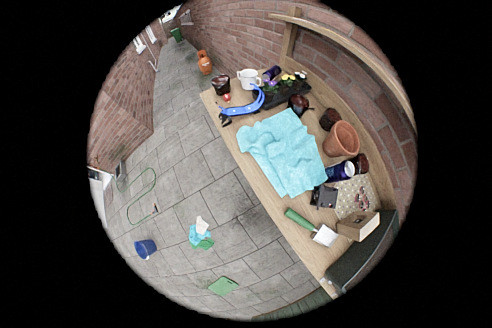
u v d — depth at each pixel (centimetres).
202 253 91.4
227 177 120.5
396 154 21.6
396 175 23.0
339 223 28.0
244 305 61.3
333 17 13.6
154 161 125.3
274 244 97.2
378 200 30.5
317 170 36.0
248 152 38.3
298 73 39.6
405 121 13.7
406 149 15.9
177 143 133.3
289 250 93.9
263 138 35.9
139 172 119.5
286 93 44.6
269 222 105.5
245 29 55.8
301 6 17.7
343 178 24.7
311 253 26.8
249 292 72.4
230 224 104.7
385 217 20.2
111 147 84.6
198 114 147.1
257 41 58.4
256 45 62.7
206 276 79.6
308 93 48.0
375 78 18.5
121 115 74.5
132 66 88.9
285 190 34.1
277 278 80.6
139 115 108.5
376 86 20.0
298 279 77.6
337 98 36.3
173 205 108.6
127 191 108.2
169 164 124.2
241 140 37.4
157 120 147.6
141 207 103.1
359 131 33.7
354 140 29.7
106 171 90.5
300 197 33.5
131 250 72.5
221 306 57.9
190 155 128.1
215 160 126.2
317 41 29.0
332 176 28.9
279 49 50.4
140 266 64.0
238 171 122.5
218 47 116.6
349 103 36.6
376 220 17.9
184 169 122.6
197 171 122.1
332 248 26.5
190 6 69.3
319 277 22.2
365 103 28.8
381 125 25.7
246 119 42.3
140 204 104.4
